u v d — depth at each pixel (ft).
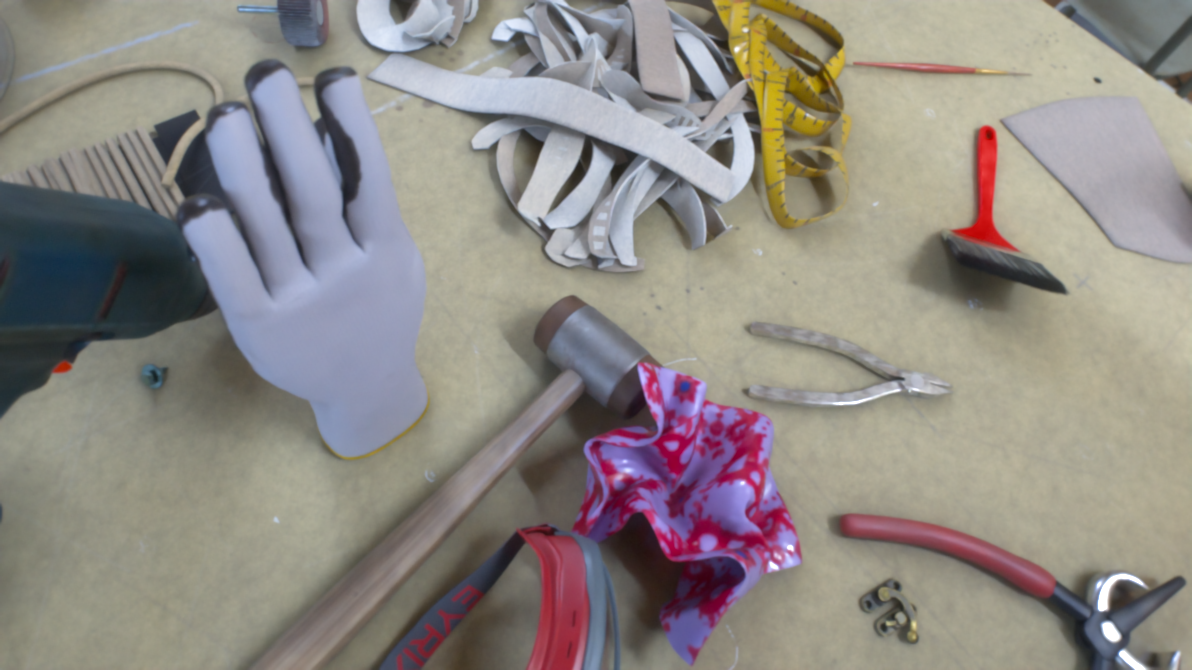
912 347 1.517
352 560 1.207
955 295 1.595
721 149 1.750
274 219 0.767
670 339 1.474
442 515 1.178
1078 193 1.781
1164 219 1.765
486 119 1.730
